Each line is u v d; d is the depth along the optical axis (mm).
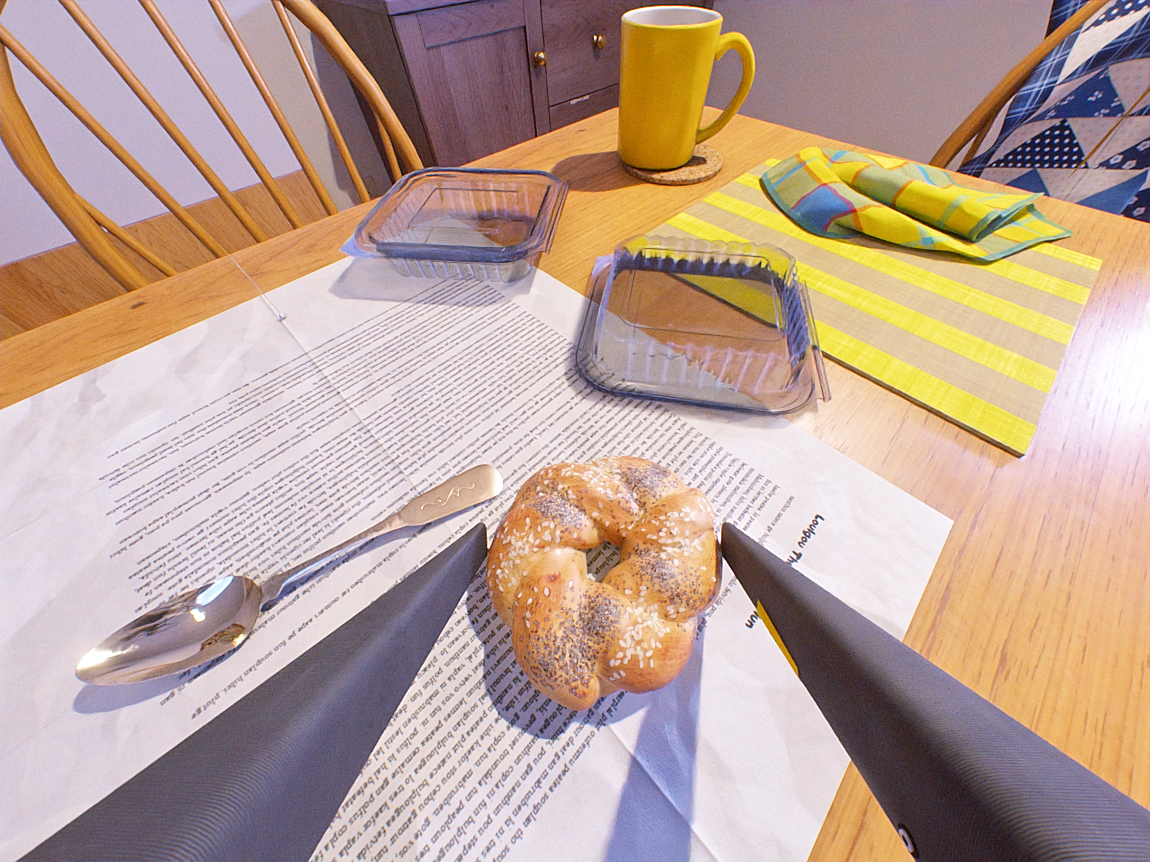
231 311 251
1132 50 373
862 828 109
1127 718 122
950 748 52
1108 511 161
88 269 927
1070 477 170
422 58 839
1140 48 372
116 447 190
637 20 308
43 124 794
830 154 325
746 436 186
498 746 121
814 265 263
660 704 126
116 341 237
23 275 868
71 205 358
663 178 340
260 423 197
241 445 189
